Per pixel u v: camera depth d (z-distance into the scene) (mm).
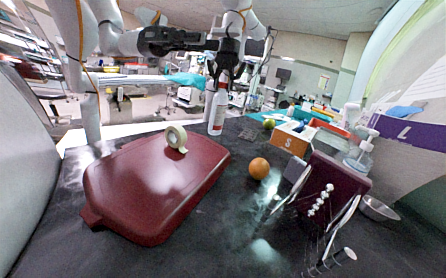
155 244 147
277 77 4138
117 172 216
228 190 287
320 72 3528
